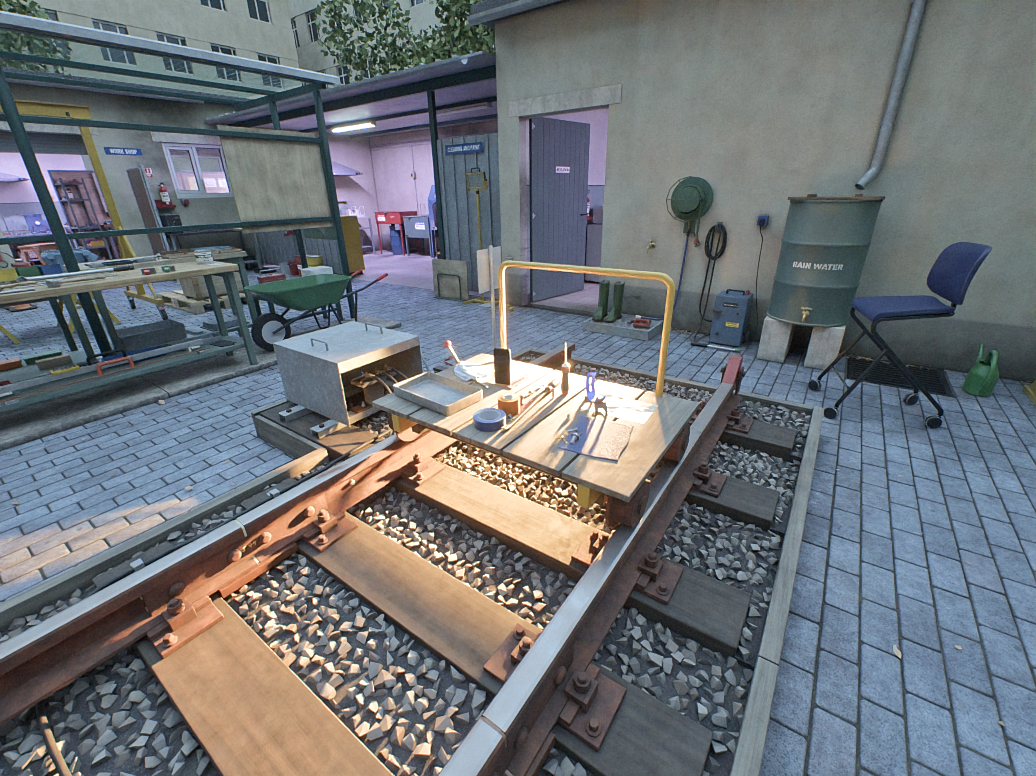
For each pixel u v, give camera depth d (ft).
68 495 7.098
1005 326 10.285
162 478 7.494
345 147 33.630
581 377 6.667
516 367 7.102
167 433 8.945
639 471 4.413
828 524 6.135
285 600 4.637
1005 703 3.948
